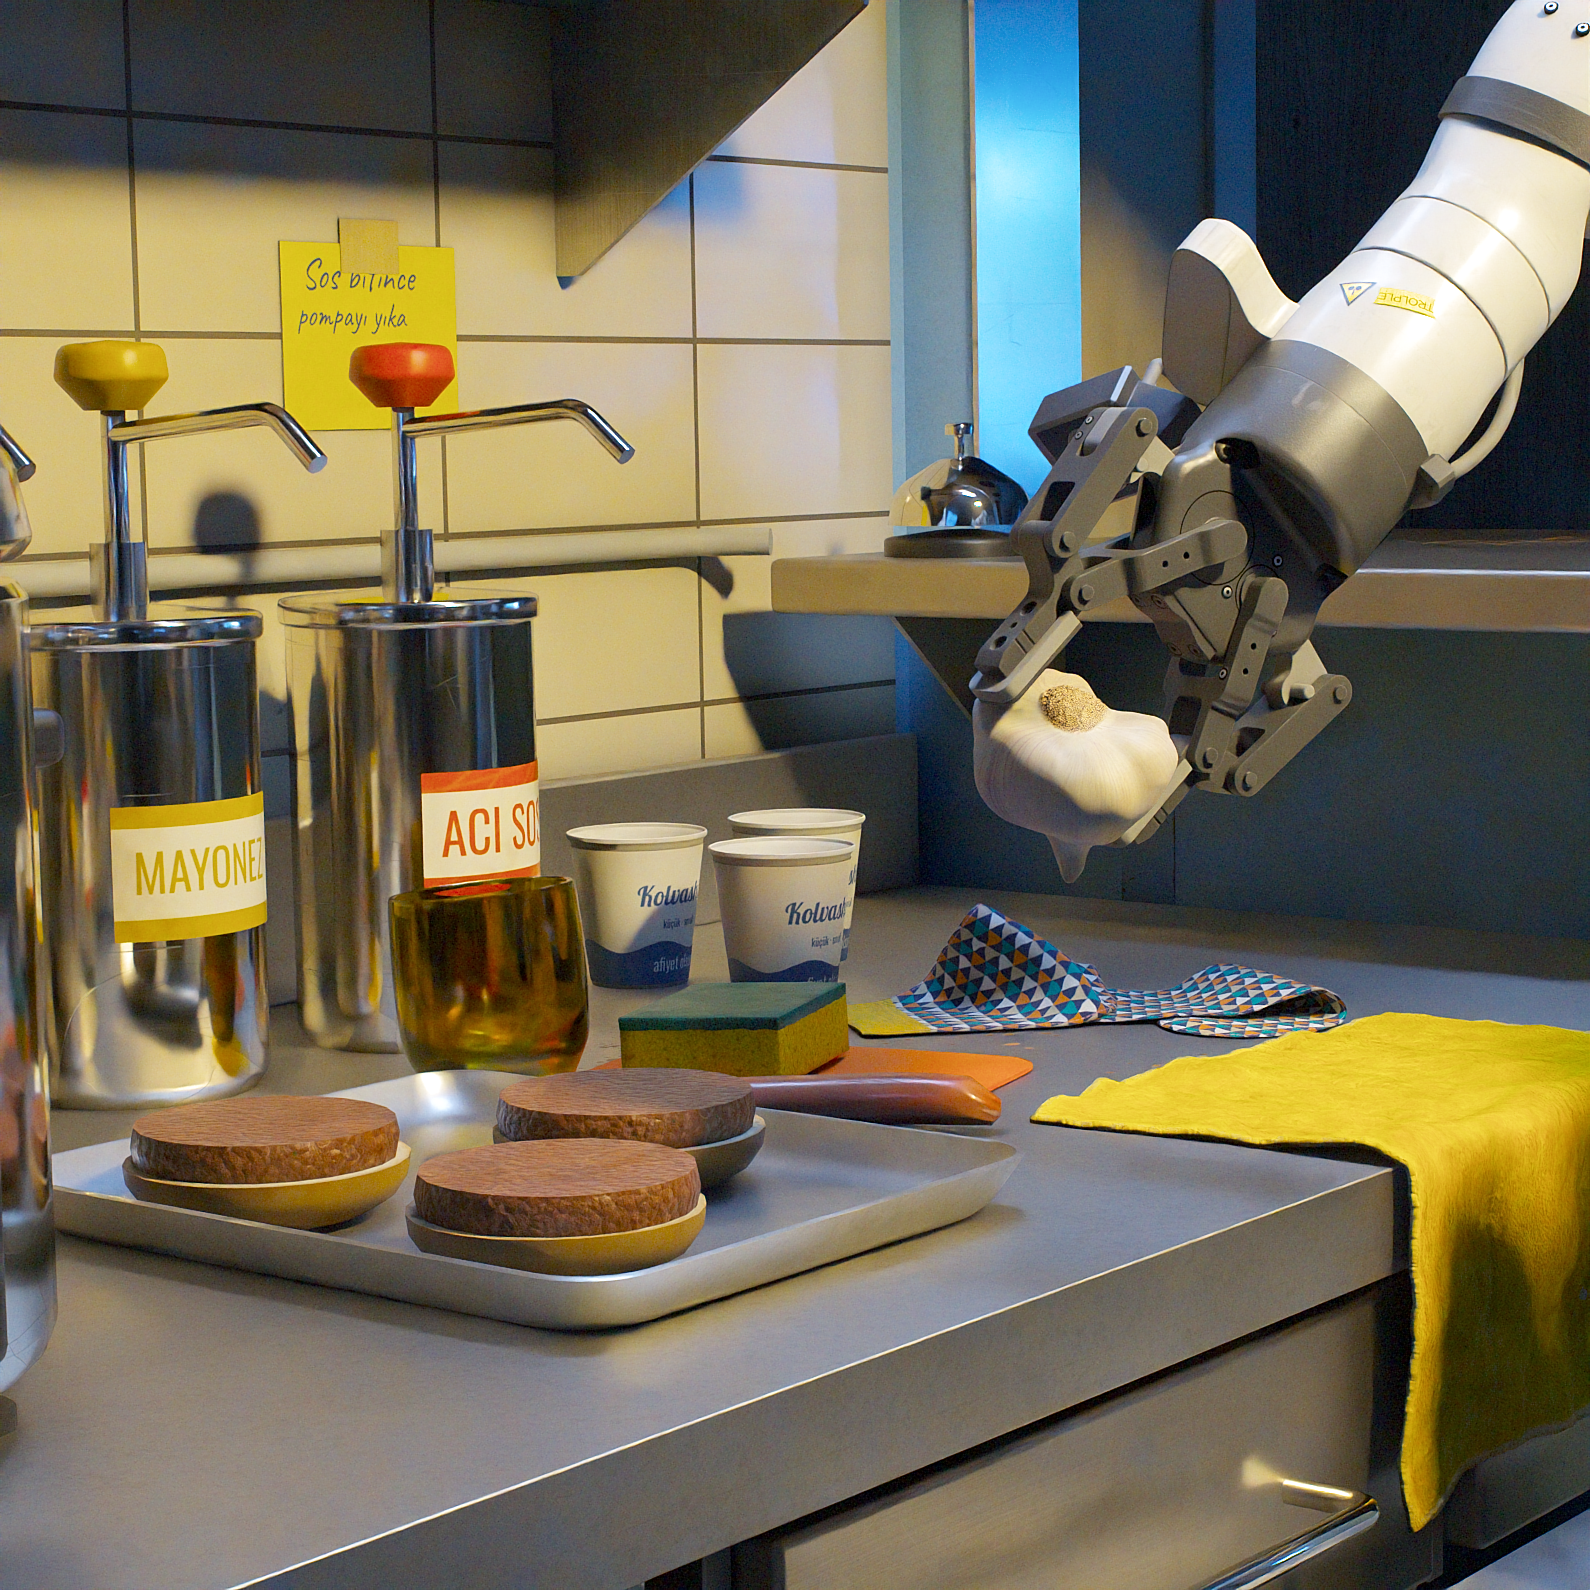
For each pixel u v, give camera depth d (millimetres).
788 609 1909
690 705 1945
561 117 1827
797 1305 1100
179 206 1635
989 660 1142
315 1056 1553
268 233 1679
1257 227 3281
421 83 1755
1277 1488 1249
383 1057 1547
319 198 1704
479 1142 1340
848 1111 1361
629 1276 1053
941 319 2072
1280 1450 1250
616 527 1888
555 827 1837
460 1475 928
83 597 1602
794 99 1988
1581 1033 1542
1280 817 1961
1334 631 1928
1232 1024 1577
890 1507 1065
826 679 2040
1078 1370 1127
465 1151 1159
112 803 1417
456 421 1551
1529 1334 1365
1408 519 3225
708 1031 1425
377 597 1542
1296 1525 1262
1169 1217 1212
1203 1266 1184
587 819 1857
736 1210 1217
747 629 1980
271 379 1686
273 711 1698
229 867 1444
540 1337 1067
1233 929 1887
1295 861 1957
